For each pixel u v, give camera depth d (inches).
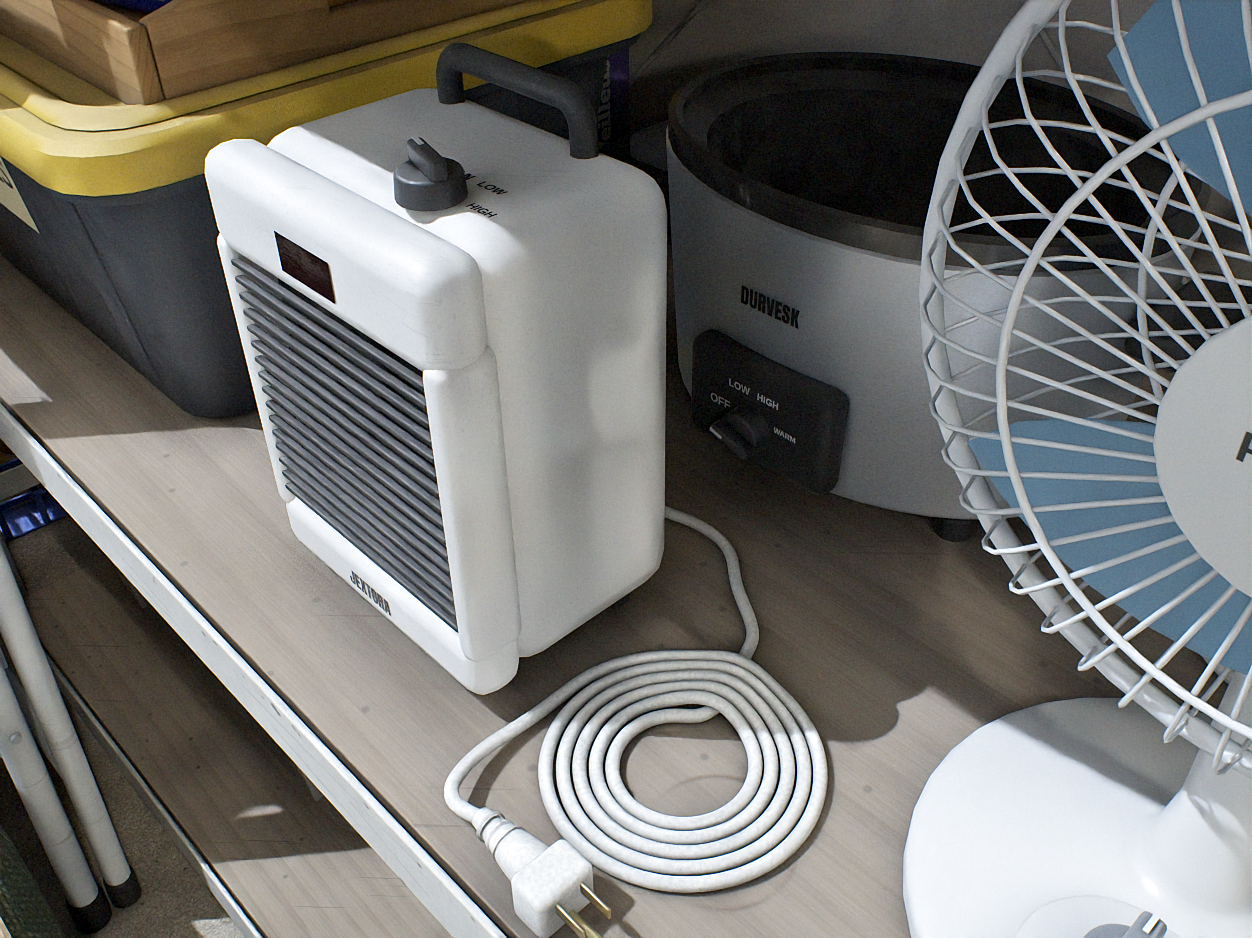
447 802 19.23
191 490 26.99
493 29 27.69
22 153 23.37
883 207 29.66
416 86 26.34
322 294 18.10
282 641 23.07
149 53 22.89
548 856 17.94
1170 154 9.94
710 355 24.94
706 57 42.69
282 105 24.31
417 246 16.30
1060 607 14.86
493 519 18.75
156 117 23.20
